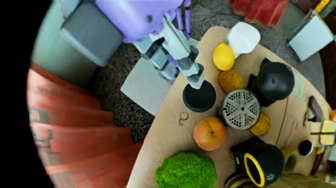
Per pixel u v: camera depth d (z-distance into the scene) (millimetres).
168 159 190
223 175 240
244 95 244
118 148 616
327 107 311
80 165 146
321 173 198
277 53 1286
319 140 262
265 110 294
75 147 219
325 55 1241
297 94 314
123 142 725
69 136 199
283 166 126
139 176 223
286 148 241
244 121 214
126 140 784
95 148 382
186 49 73
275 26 1381
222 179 236
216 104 293
